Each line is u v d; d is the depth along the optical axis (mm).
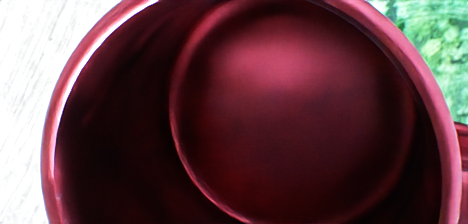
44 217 440
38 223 439
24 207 435
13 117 423
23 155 429
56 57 423
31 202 436
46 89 425
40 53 420
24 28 415
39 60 421
